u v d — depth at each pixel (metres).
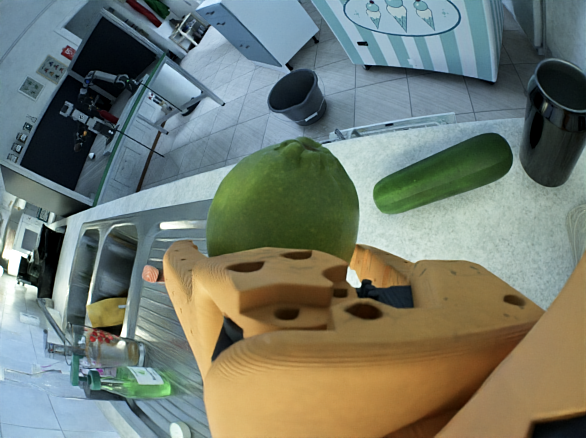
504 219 0.216
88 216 0.967
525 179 0.211
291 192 0.081
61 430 0.326
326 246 0.084
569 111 0.109
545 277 0.175
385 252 0.102
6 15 0.986
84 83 1.496
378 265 0.093
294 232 0.080
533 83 0.134
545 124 0.135
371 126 1.174
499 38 0.938
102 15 1.328
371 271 0.100
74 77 1.952
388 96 1.436
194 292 0.051
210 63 3.093
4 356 0.456
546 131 0.139
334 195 0.085
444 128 0.280
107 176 1.512
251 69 2.401
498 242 0.214
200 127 2.519
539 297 0.173
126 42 1.675
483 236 0.224
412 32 1.054
